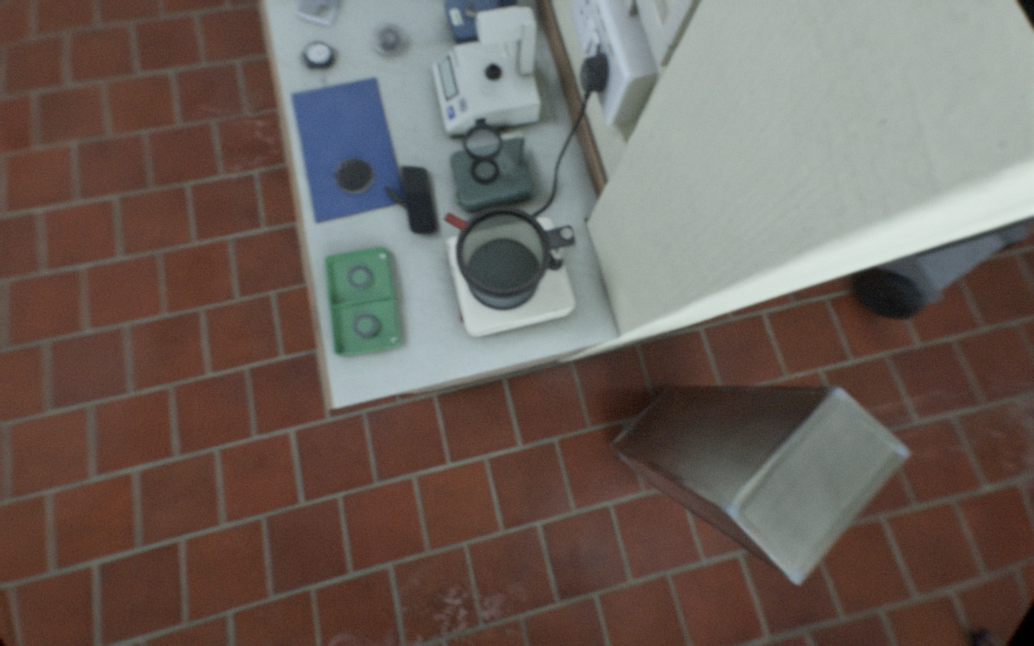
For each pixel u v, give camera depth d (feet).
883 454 2.309
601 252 2.239
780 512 2.237
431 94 2.515
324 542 4.400
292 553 4.375
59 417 4.602
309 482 4.514
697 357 4.872
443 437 4.642
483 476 4.563
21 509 4.419
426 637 4.248
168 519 4.421
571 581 4.374
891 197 0.681
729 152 1.031
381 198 2.360
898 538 4.534
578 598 4.350
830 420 2.338
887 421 4.774
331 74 2.527
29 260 4.936
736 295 1.312
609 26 1.534
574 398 4.750
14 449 4.531
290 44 2.561
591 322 2.257
